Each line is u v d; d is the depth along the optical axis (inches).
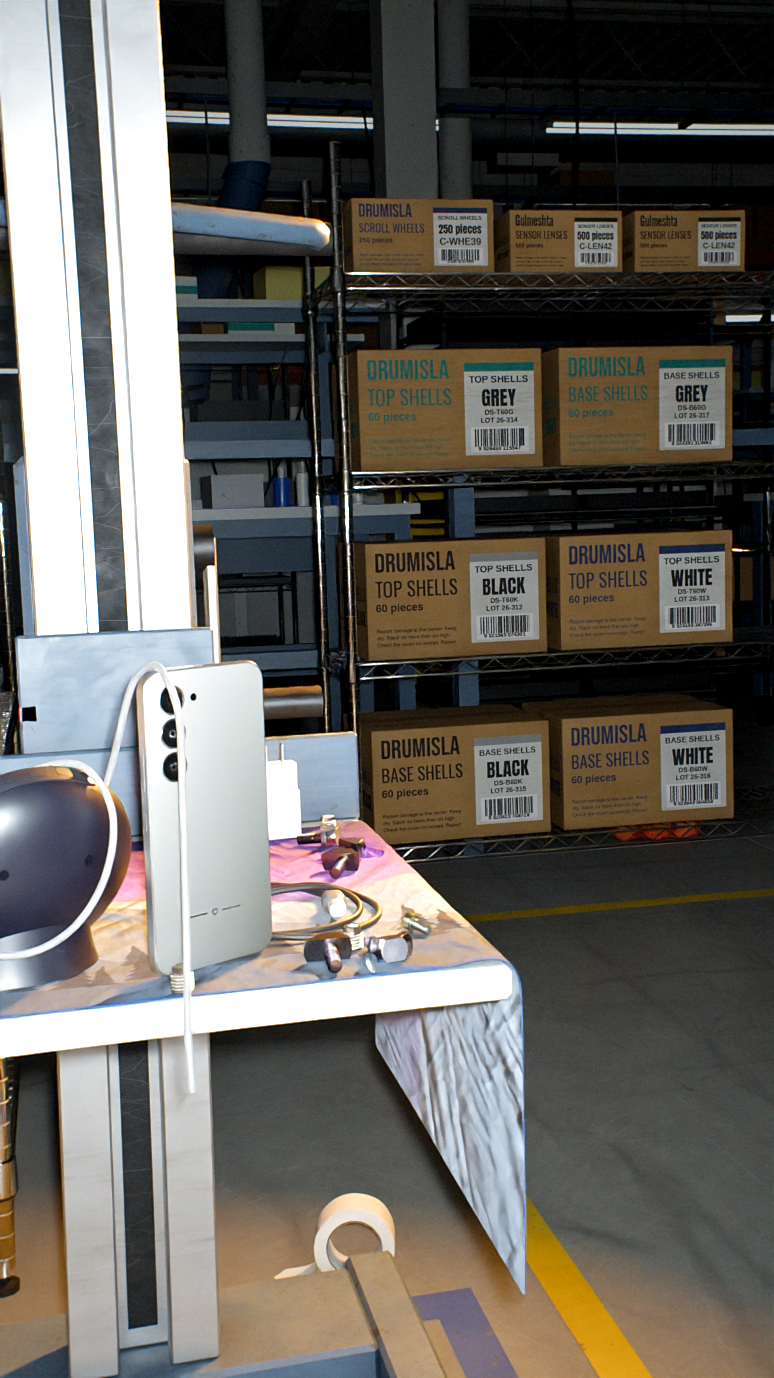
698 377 126.21
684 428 126.36
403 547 121.75
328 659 133.32
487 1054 34.27
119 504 46.02
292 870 39.87
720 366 126.59
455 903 127.16
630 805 128.64
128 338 44.53
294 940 33.21
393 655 122.46
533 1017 98.60
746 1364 59.62
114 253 45.54
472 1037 35.60
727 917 120.90
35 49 43.21
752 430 145.48
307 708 50.78
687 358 125.80
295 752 45.84
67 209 45.12
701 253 125.02
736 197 472.88
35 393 44.08
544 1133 80.73
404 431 120.86
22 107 43.27
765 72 463.86
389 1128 81.90
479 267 120.79
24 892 30.22
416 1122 82.57
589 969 108.33
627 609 126.80
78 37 44.48
